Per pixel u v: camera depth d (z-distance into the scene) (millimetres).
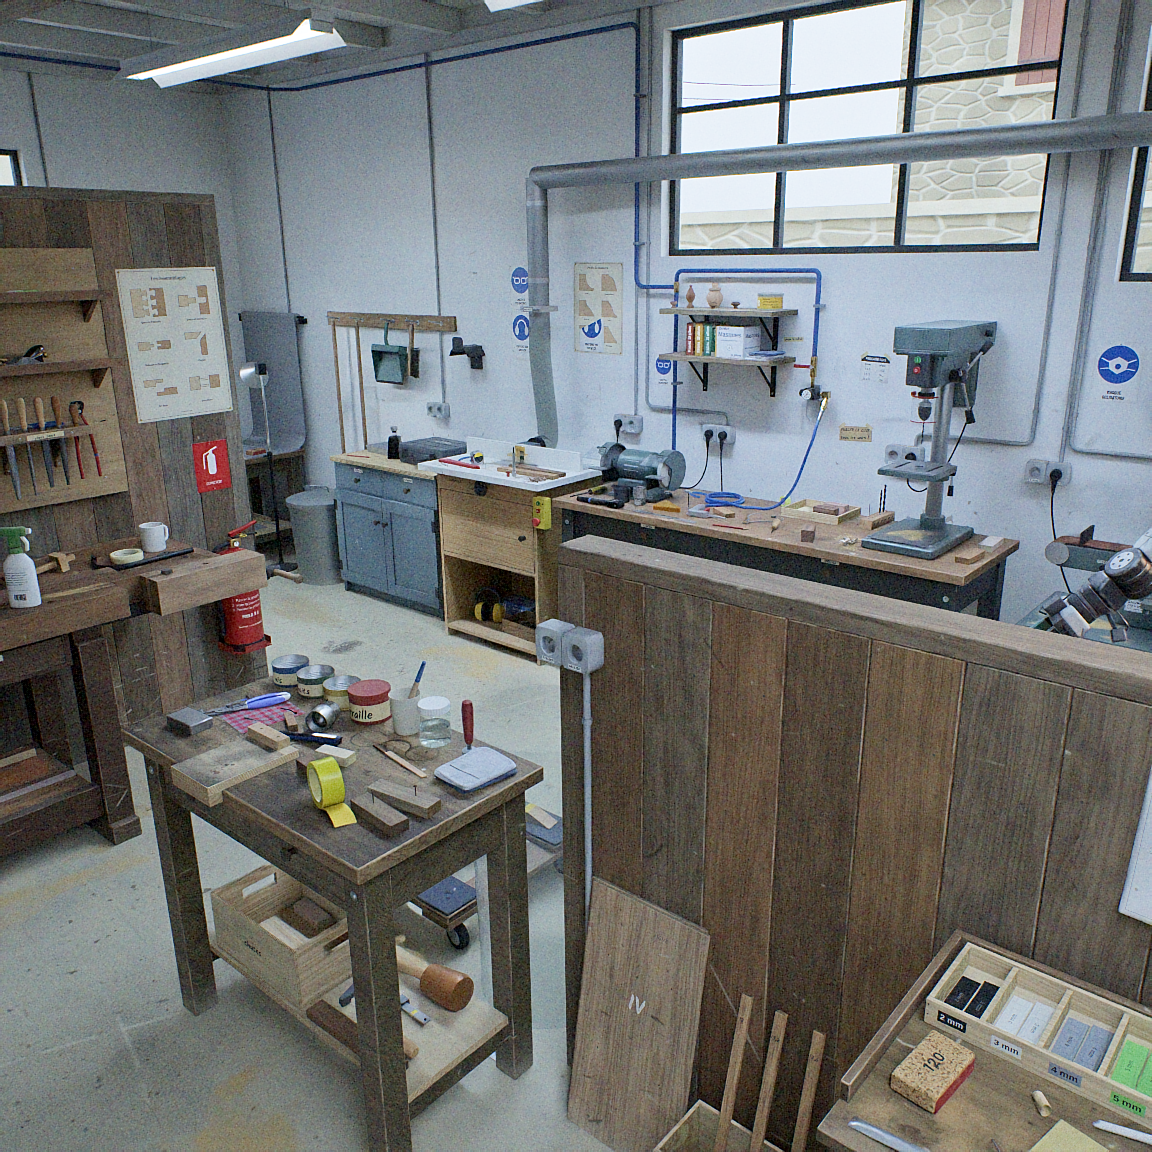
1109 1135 1243
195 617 4140
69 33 5127
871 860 1703
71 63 4862
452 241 5240
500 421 5327
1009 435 3646
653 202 4389
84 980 2708
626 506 4209
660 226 4395
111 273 3623
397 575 5507
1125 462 3419
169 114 6028
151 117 5951
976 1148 1228
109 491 3728
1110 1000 1432
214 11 4513
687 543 3993
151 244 3713
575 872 2213
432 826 1940
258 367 5911
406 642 5077
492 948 2290
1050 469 3537
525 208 4867
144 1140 2212
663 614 1872
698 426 4516
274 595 5818
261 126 6050
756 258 4132
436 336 5492
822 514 3904
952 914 1626
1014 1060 1353
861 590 3543
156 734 2334
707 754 1886
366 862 1826
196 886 2496
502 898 2219
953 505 3843
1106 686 1385
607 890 2128
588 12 4327
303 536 5887
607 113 4434
